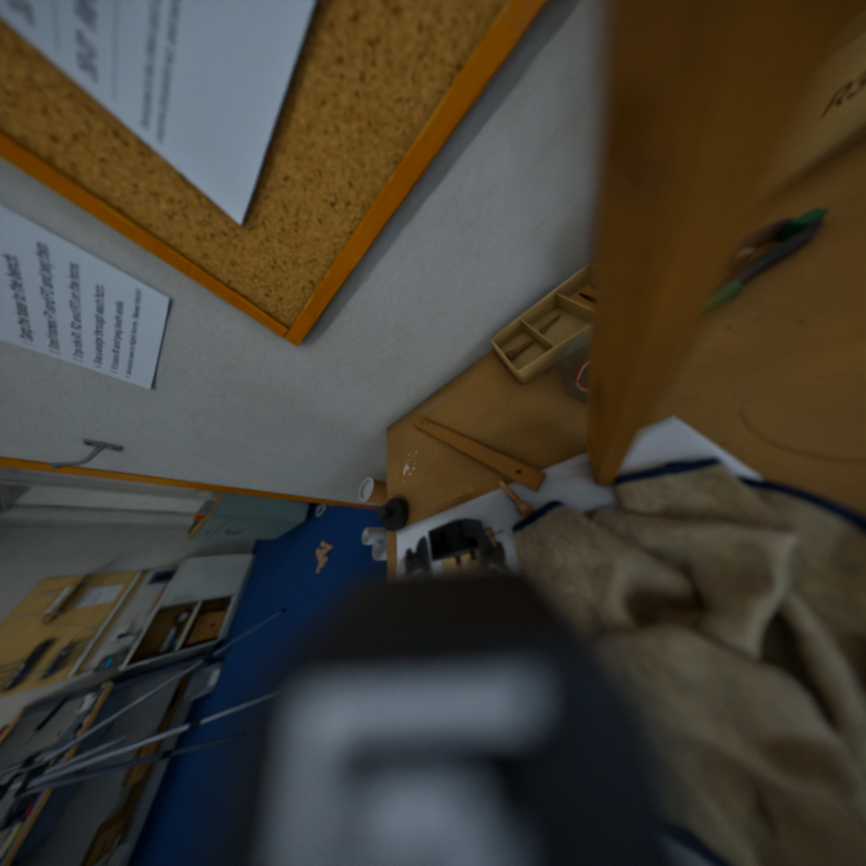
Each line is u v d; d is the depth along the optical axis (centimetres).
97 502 200.3
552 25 15.8
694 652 10.6
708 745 9.5
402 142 18.1
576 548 17.0
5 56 12.6
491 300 32.1
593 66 17.6
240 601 238.5
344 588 136.0
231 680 174.0
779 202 20.0
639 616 13.9
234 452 48.2
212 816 120.1
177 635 209.6
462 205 22.9
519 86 17.7
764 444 14.3
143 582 214.1
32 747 146.7
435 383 43.8
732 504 13.2
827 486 12.1
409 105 16.8
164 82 14.0
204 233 20.0
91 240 19.5
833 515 10.9
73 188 16.3
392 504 33.7
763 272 18.4
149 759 101.7
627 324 5.2
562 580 17.2
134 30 12.6
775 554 10.3
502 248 26.9
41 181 15.8
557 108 19.0
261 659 159.8
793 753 8.1
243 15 12.8
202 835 118.4
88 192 16.7
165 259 20.4
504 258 27.9
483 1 14.1
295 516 202.7
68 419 33.3
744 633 10.0
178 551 242.2
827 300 15.3
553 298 31.4
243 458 50.7
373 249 24.4
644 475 16.8
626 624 12.8
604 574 14.6
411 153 18.4
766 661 10.7
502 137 19.7
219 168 17.0
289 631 153.1
